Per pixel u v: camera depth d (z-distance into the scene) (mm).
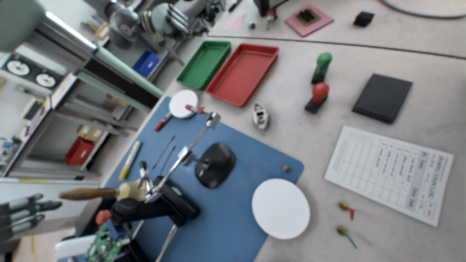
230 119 326
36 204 237
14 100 1245
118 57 1794
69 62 633
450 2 228
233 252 223
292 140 255
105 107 1846
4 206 186
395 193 174
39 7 411
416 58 221
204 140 331
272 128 278
